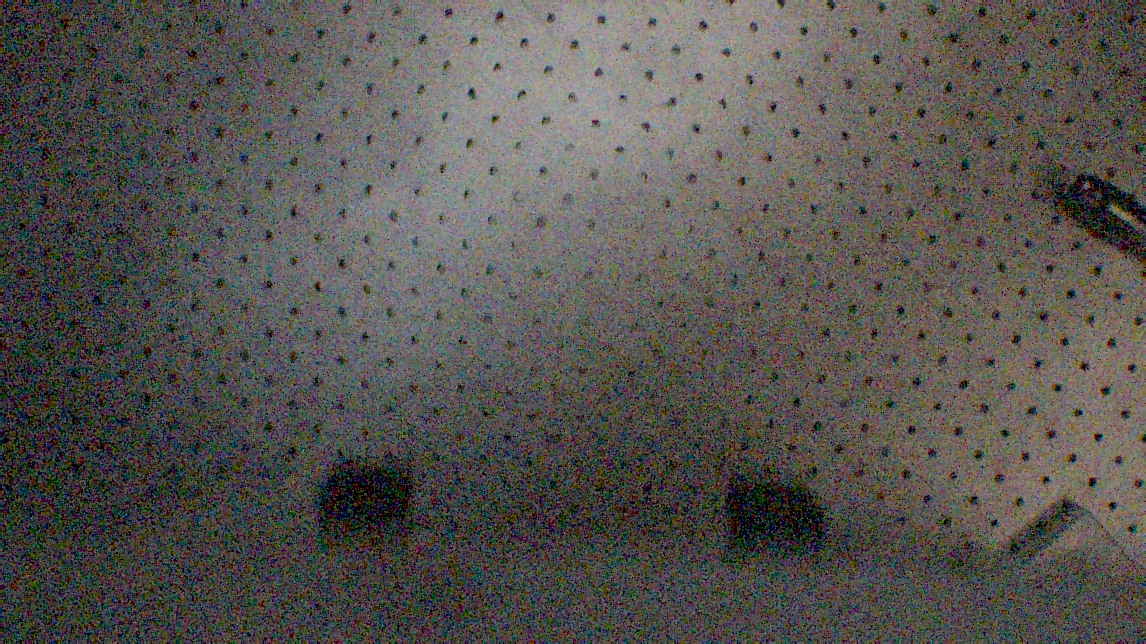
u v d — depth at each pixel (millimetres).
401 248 618
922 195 617
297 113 616
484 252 619
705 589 61
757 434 640
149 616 54
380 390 632
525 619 56
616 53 601
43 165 608
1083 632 58
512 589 60
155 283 620
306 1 594
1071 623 59
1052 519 652
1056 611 61
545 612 57
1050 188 617
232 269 619
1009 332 632
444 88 603
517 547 68
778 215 618
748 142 611
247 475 640
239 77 601
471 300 624
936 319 630
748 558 68
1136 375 637
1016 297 628
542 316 626
